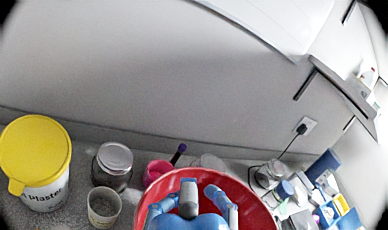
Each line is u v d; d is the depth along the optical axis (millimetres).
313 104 650
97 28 291
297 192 700
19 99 308
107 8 272
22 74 278
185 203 163
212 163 481
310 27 393
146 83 405
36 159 221
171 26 335
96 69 345
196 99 475
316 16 371
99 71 350
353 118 940
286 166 856
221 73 442
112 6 273
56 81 326
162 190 328
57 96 349
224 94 489
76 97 369
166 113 478
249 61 439
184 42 366
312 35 413
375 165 752
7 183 236
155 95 433
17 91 294
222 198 237
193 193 180
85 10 258
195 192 184
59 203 278
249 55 427
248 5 327
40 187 207
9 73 258
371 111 295
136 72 380
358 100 332
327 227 572
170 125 509
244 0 318
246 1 320
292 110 629
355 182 866
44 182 204
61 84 335
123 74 373
